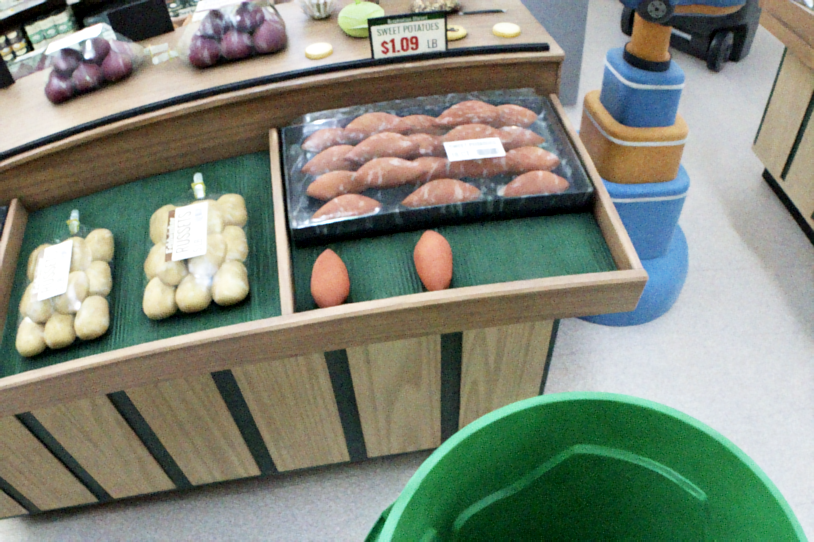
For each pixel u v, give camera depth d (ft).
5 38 9.879
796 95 5.517
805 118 5.542
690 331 5.998
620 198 5.029
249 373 4.133
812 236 6.339
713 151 7.340
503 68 3.523
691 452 2.854
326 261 3.306
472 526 3.639
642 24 3.889
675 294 5.891
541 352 4.232
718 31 7.701
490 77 3.584
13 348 3.625
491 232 3.491
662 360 5.879
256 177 3.874
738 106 7.859
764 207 6.754
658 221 5.278
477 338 4.045
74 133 3.594
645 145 4.617
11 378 3.286
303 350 3.396
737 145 7.382
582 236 3.420
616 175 4.955
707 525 3.046
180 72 3.795
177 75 3.778
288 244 3.487
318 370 4.189
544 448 3.227
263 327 3.178
